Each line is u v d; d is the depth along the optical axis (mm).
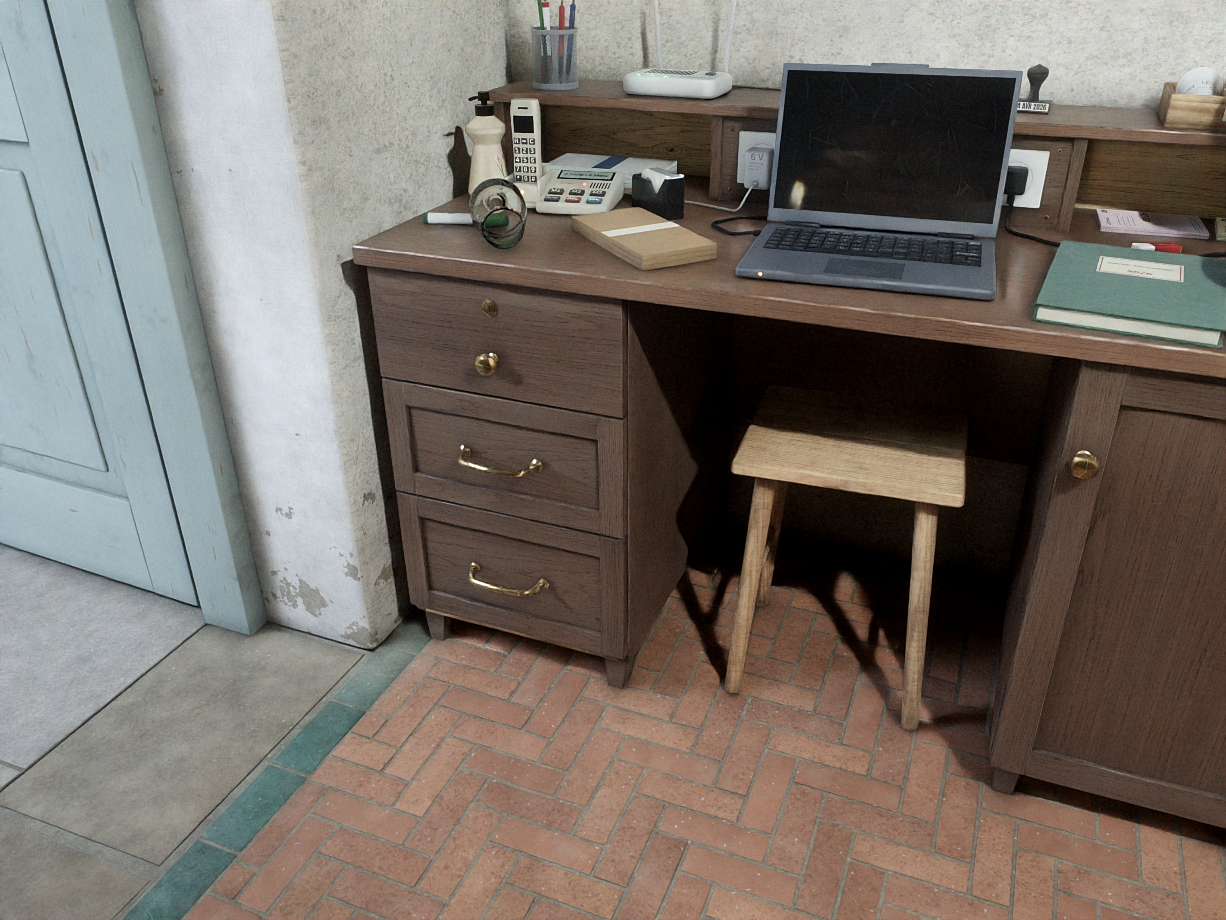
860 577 2032
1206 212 1575
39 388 1847
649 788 1542
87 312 1685
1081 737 1406
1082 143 1451
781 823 1481
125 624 1910
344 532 1721
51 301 1722
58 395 1832
